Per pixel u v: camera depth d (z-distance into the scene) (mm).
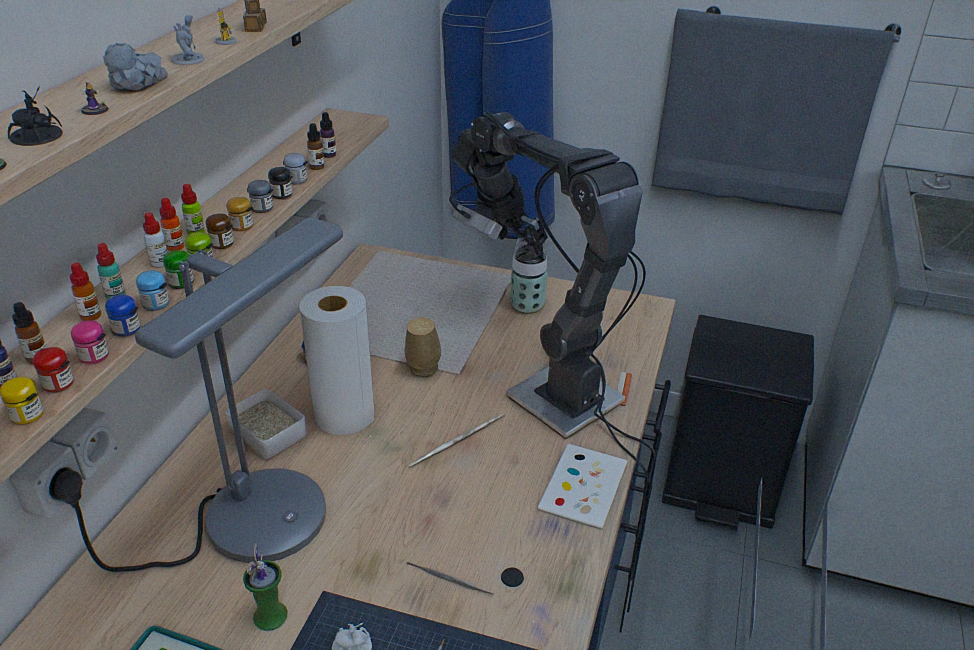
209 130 1306
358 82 1769
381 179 1981
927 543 1893
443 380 1515
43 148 854
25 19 942
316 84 1600
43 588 1145
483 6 2049
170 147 1224
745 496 2203
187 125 1252
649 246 2311
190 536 1219
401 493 1293
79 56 1027
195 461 1342
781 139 1976
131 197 1165
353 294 1327
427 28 2076
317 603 1127
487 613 1121
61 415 928
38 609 1117
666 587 2082
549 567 1184
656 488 2351
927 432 1739
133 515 1250
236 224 1243
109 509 1249
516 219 1501
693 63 1943
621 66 2067
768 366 2060
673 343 2458
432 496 1289
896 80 1895
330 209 1756
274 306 1608
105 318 1066
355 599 1133
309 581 1159
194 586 1150
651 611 2025
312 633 1090
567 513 1256
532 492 1298
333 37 1628
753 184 2054
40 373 933
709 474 2200
